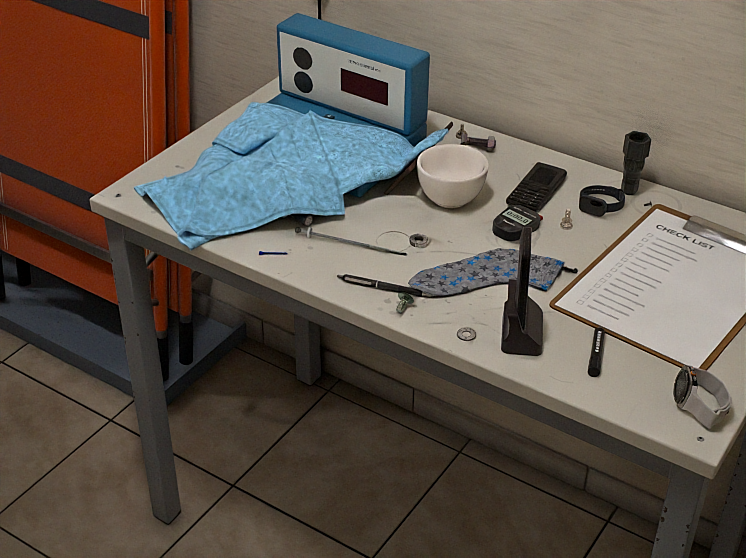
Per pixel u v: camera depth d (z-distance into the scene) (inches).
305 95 74.99
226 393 98.25
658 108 68.98
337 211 67.41
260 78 86.40
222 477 90.68
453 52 75.25
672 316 60.77
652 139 70.32
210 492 89.44
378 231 66.96
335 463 91.97
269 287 64.09
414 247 65.75
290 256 64.96
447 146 69.59
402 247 65.74
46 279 110.13
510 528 86.88
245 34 84.90
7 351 102.26
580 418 55.84
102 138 90.90
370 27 78.02
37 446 93.15
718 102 66.60
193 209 66.86
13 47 92.39
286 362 101.43
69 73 89.98
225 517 87.48
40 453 92.54
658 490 85.56
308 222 66.81
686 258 64.85
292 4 80.84
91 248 95.81
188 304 97.36
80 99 90.49
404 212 68.53
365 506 88.47
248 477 90.70
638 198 69.94
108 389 98.51
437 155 69.62
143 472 91.02
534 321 58.99
